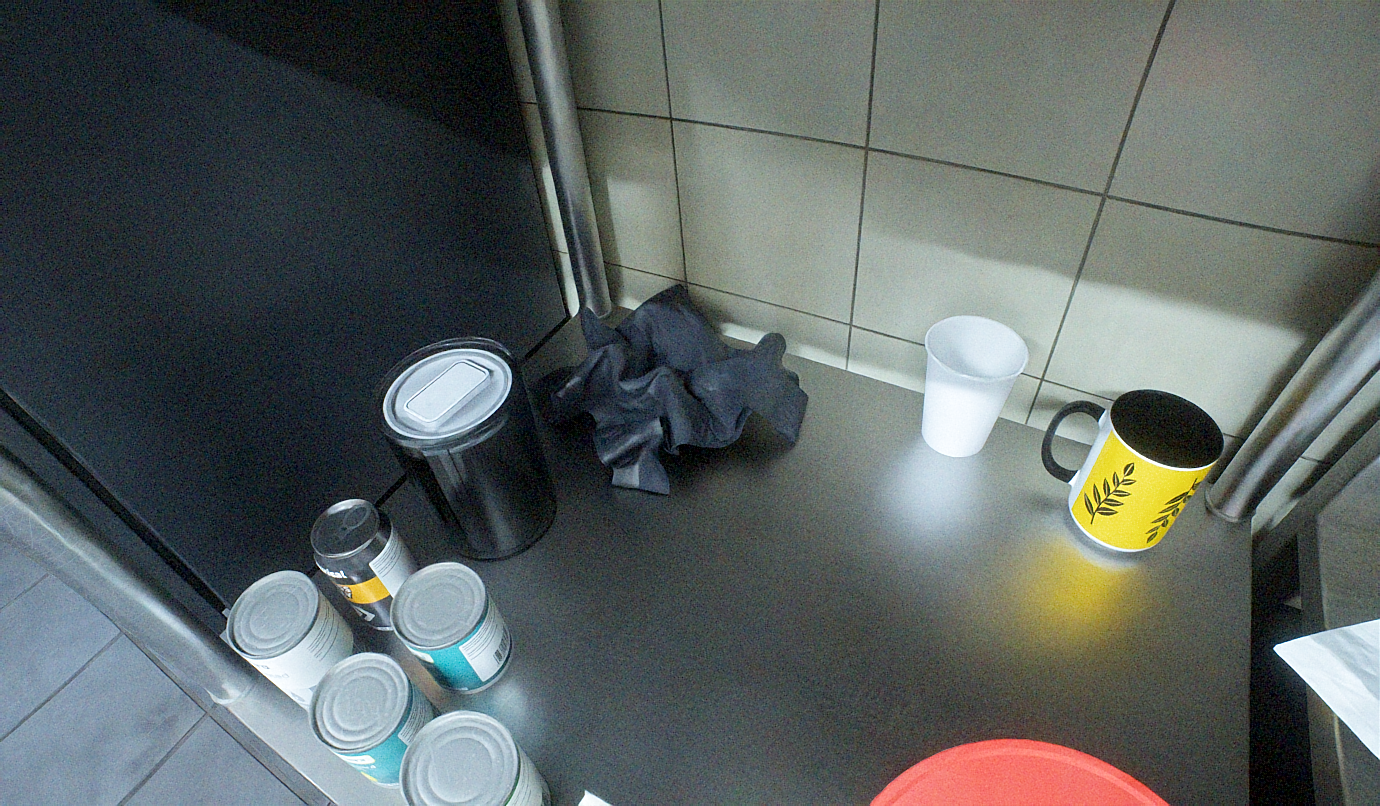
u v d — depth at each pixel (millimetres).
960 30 489
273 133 512
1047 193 538
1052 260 574
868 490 637
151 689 726
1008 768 281
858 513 620
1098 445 532
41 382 426
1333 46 389
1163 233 508
